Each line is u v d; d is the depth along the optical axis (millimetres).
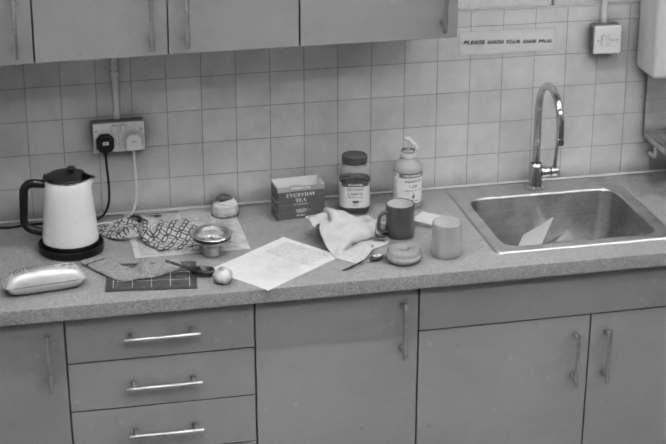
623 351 4575
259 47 4284
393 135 4802
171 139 4658
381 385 4445
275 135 4722
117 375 4261
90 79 4540
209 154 4700
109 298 4160
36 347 4181
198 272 4275
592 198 4894
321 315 4325
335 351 4374
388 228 4525
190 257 4409
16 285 4150
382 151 4813
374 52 4693
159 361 4272
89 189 4382
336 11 4293
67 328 4180
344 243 4432
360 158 4648
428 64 4742
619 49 4809
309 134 4744
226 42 4260
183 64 4582
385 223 4581
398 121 4789
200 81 4612
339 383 4414
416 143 4647
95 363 4234
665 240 4518
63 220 4357
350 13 4304
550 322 4487
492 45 4761
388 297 4348
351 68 4696
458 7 4706
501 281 4405
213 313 4254
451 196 4829
